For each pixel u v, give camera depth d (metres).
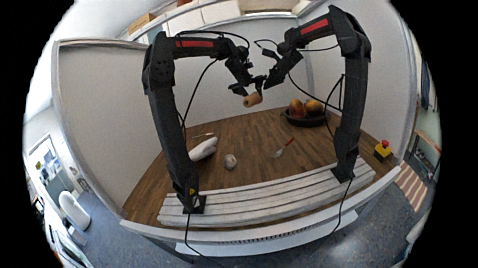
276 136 0.706
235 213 0.328
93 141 0.358
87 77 0.293
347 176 0.281
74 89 0.229
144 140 0.744
